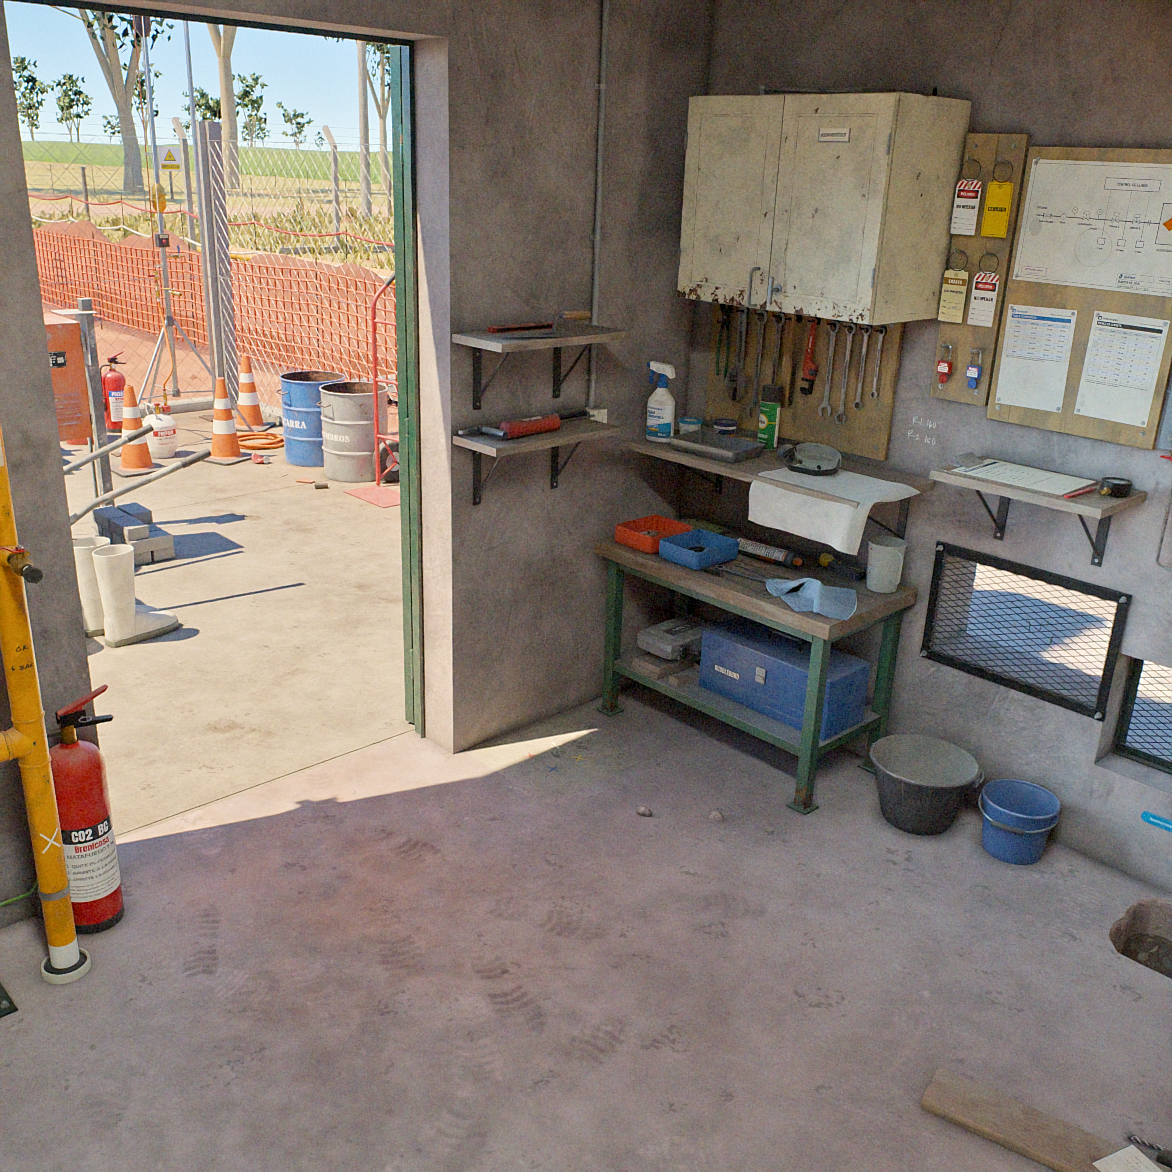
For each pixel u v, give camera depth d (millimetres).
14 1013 2489
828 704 3349
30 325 2424
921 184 2941
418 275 3228
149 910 2843
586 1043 2467
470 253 3152
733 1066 2419
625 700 4058
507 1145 2203
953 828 3336
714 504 3962
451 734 3625
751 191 3132
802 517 3173
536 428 3296
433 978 2646
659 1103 2316
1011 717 3301
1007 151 2937
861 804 3445
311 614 4710
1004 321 3042
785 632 3656
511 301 3298
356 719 3848
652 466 3920
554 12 3121
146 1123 2221
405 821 3267
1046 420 3016
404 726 3813
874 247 2895
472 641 3567
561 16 3140
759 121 3064
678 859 3137
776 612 3260
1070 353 2932
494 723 3737
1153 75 2667
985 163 2986
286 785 3430
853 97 2847
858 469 3404
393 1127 2234
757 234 3148
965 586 3307
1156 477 2860
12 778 2672
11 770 2665
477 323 3236
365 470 6621
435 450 3352
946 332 3170
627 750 3711
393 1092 2318
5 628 2299
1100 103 2765
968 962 2767
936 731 3499
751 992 2639
